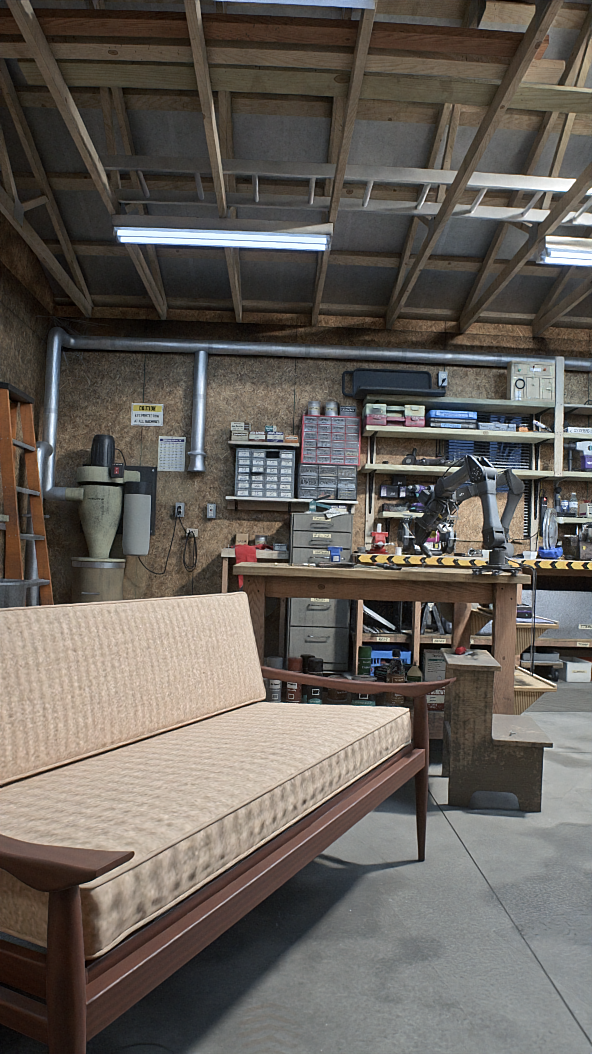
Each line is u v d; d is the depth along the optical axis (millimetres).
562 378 5210
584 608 4800
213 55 2555
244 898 1070
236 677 1954
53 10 2365
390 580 2768
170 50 2532
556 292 5053
